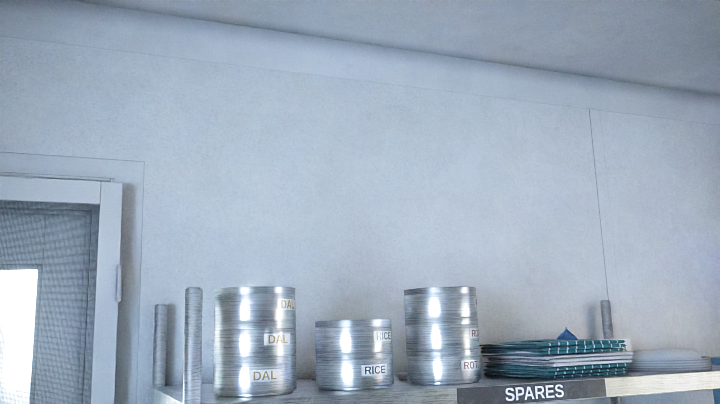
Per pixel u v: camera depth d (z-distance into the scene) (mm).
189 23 1523
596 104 1940
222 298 1048
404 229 1627
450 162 1713
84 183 1325
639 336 1835
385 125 1662
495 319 1674
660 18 1597
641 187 1942
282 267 1494
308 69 1614
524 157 1804
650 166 1971
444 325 1150
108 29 1451
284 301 1056
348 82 1646
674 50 1783
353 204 1589
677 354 1316
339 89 1633
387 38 1660
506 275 1711
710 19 1610
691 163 2037
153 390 1286
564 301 1763
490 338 1658
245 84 1544
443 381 1133
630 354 1273
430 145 1700
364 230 1586
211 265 1436
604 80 1970
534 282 1739
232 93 1528
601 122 1932
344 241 1562
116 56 1445
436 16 1553
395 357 1554
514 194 1769
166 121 1459
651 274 1893
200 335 950
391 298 1579
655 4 1528
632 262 1876
